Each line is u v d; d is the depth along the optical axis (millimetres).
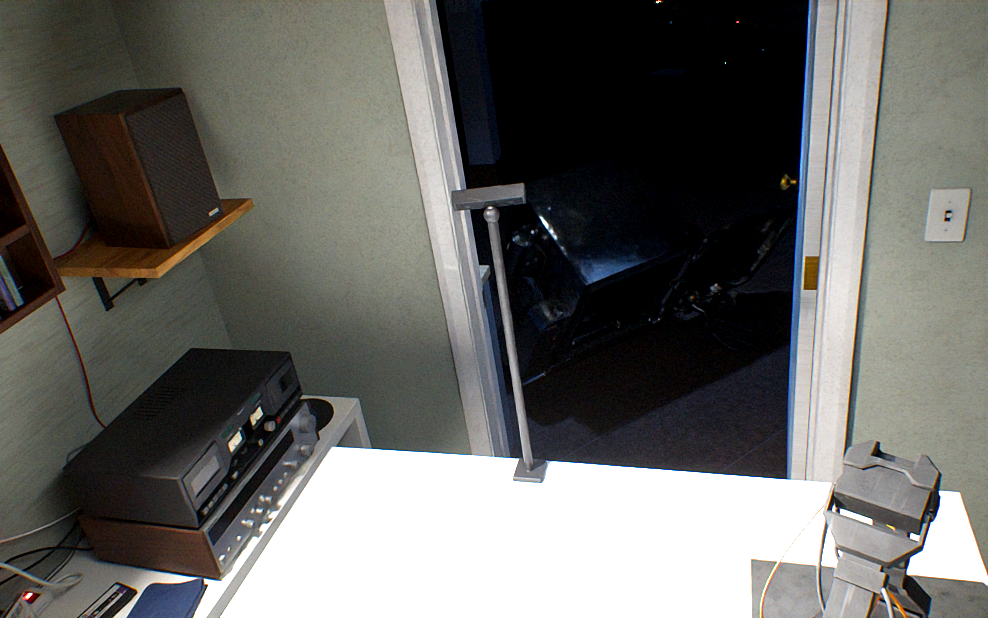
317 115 1841
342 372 2230
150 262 1622
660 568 1374
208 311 2194
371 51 1726
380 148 1838
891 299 1684
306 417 1860
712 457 2829
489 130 5224
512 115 6945
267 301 2173
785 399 3057
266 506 1747
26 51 1636
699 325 3589
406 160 1835
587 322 3460
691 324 3605
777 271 3920
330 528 1569
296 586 1452
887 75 1472
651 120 6274
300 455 1869
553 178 3043
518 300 3196
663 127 5744
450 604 1368
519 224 3097
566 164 5676
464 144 6413
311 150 1893
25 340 1647
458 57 5036
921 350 1722
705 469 2782
